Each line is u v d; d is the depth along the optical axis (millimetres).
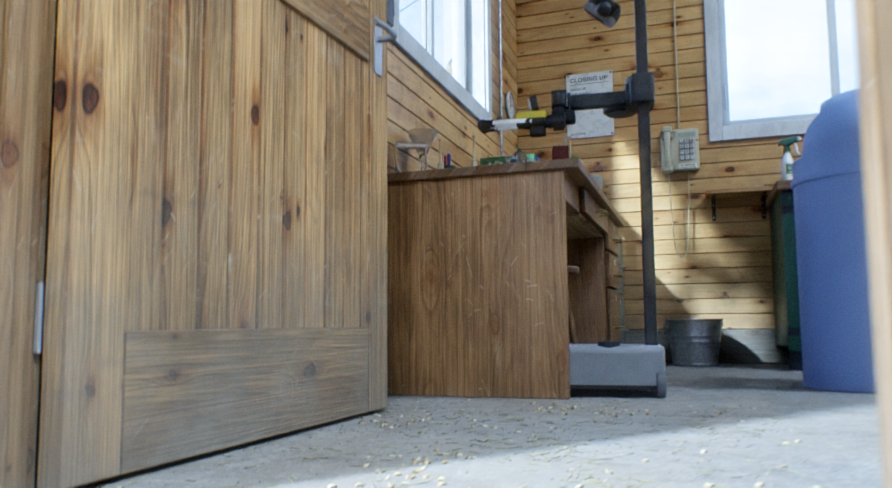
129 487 1064
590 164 4356
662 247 4178
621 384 2254
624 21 4363
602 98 2478
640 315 4186
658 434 1523
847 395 2278
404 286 2433
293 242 1581
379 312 1942
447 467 1193
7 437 977
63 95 1054
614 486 1046
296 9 1620
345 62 1838
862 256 2374
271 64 1530
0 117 982
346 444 1428
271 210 1508
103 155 1092
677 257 4146
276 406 1483
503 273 2326
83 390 1040
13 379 988
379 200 1970
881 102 633
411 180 2449
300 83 1634
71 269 1030
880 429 631
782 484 1051
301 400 1571
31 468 1017
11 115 987
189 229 1274
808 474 1117
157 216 1202
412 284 2425
